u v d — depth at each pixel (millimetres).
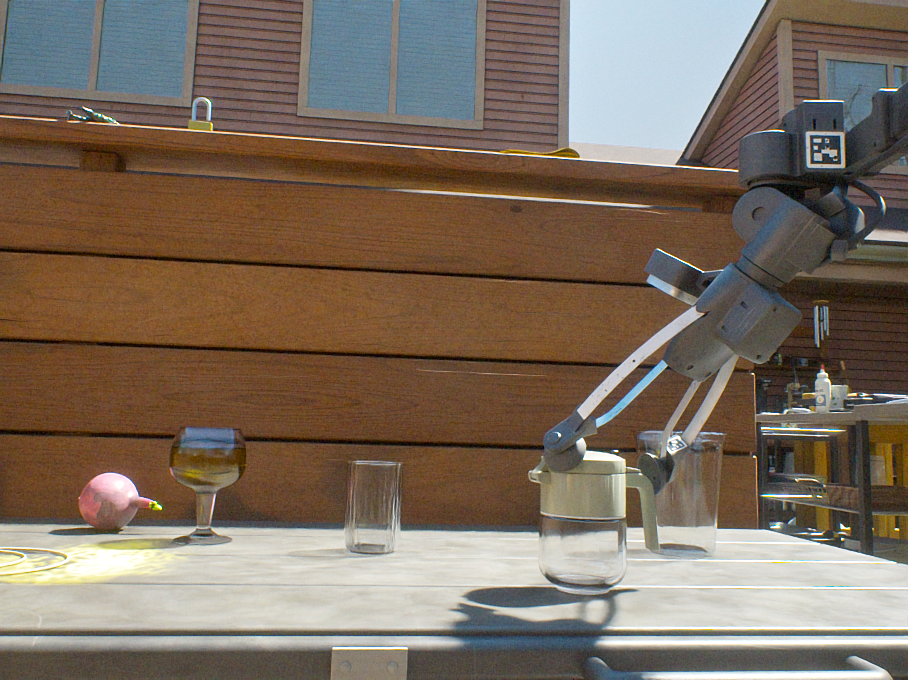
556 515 667
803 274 6192
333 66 7177
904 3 7720
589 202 6626
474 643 531
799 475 3539
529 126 7337
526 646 534
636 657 540
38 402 1173
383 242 1270
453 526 1110
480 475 1240
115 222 1221
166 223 1230
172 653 504
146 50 6982
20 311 1186
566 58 7457
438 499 1227
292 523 1088
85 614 547
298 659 513
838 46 7856
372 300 1255
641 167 1320
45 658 494
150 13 7029
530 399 1266
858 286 7397
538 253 1300
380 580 701
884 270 6284
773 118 7885
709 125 9063
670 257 662
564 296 1296
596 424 657
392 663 515
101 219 1219
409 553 858
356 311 1250
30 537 888
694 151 9432
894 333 7879
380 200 1278
